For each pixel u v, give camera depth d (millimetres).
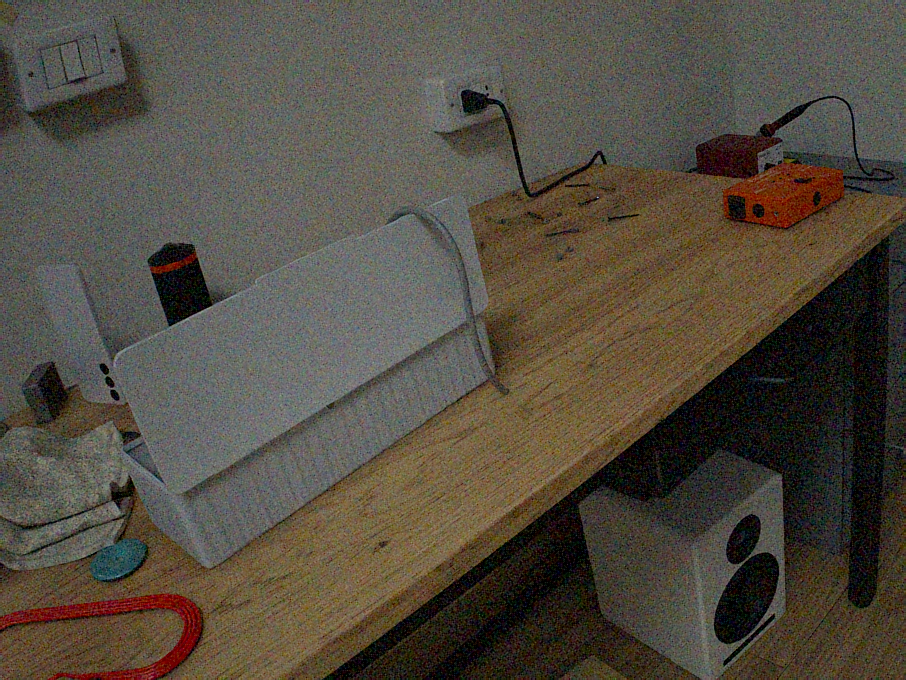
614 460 701
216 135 927
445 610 1361
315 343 562
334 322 575
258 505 531
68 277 680
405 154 1175
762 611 1294
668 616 1234
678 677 1265
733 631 1247
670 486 747
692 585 1149
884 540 1526
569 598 1466
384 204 1160
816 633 1324
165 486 477
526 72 1341
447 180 1248
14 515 495
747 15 1754
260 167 987
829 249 948
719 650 1228
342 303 580
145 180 859
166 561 508
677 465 751
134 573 494
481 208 1248
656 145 1658
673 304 849
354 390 601
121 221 842
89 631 435
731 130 1873
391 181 1163
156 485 484
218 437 496
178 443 469
